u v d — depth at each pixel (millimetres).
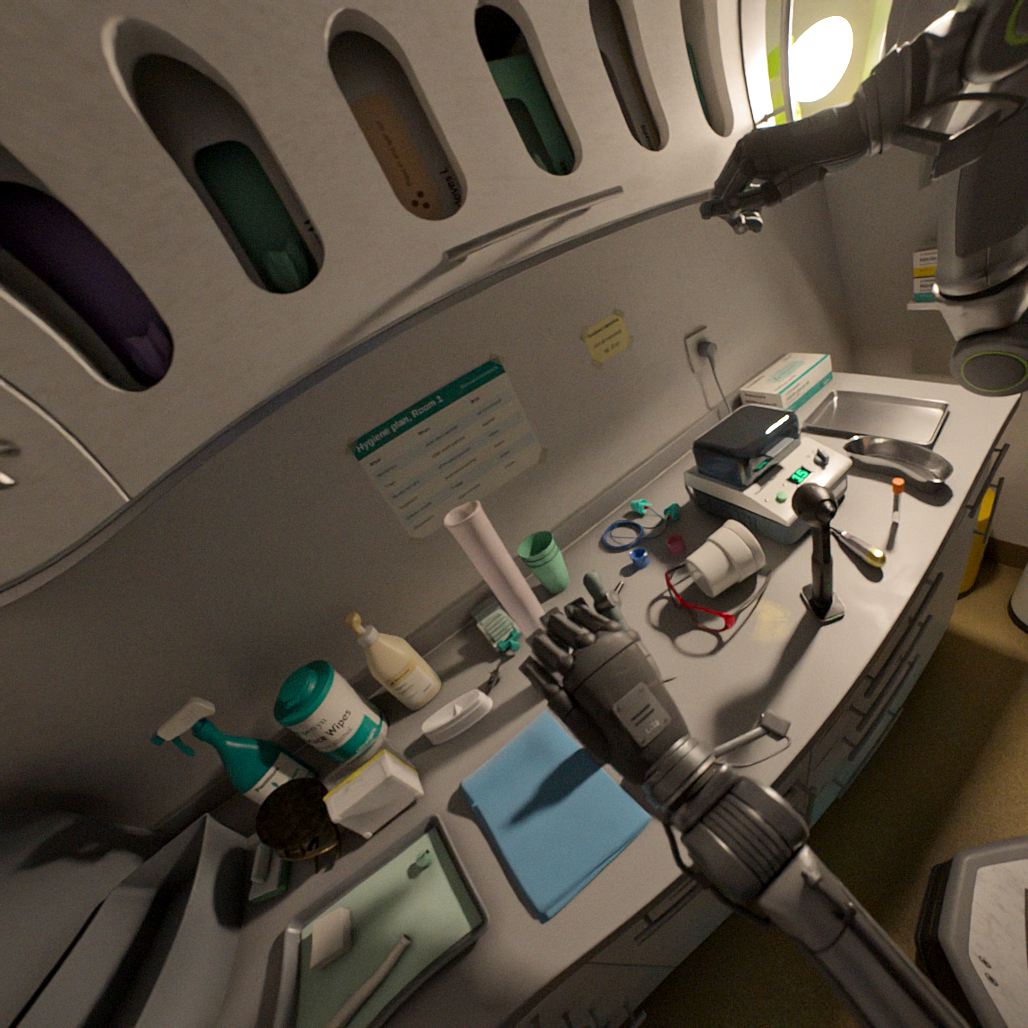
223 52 216
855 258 1073
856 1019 190
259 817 476
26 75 193
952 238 329
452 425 710
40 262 241
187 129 241
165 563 540
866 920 202
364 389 624
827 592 492
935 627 866
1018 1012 504
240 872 513
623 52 372
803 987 689
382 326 330
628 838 400
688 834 263
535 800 480
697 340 908
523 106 368
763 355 1050
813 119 299
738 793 266
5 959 437
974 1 250
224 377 281
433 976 342
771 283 991
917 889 722
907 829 802
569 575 812
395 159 317
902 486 514
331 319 309
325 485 638
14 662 466
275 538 621
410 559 747
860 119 280
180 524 539
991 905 555
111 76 202
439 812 516
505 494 802
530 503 835
